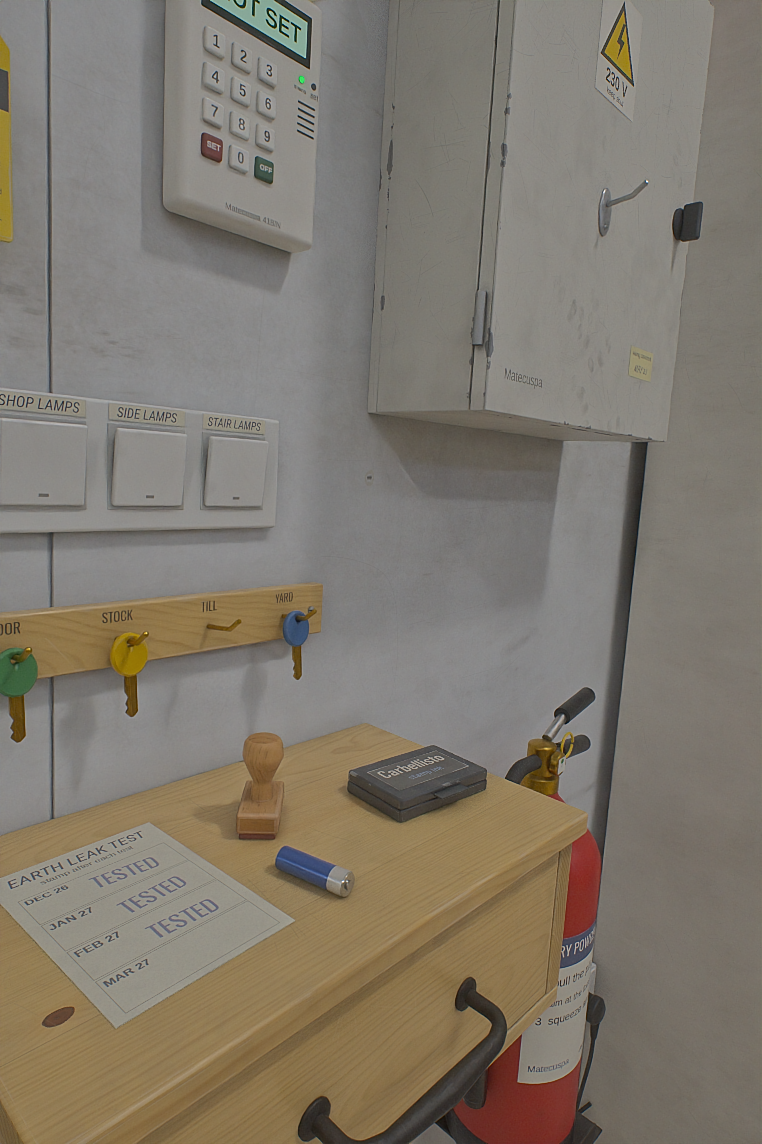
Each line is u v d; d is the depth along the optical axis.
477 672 0.831
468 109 0.548
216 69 0.462
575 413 0.654
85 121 0.435
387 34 0.601
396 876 0.433
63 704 0.475
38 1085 0.276
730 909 0.982
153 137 0.467
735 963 0.981
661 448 1.011
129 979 0.334
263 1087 0.329
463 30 0.547
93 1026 0.306
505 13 0.520
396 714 0.733
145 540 0.502
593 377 0.669
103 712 0.496
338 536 0.638
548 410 0.619
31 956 0.346
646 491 1.030
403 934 0.381
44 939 0.358
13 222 0.414
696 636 0.992
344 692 0.672
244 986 0.335
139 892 0.402
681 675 1.010
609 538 1.035
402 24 0.588
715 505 0.965
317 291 0.583
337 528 0.636
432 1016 0.427
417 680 0.750
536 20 0.533
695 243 0.963
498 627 0.851
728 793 0.975
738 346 0.933
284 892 0.410
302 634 0.576
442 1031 0.438
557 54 0.558
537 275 0.579
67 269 0.439
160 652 0.507
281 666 0.610
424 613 0.744
